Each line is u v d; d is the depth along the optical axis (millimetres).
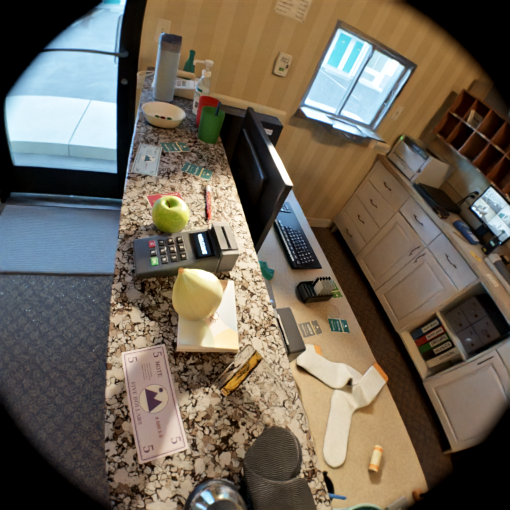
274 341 475
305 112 1591
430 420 1637
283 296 953
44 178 1683
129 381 353
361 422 734
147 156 712
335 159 2063
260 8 1161
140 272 454
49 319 1284
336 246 2578
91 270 1547
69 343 1250
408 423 1576
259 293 535
